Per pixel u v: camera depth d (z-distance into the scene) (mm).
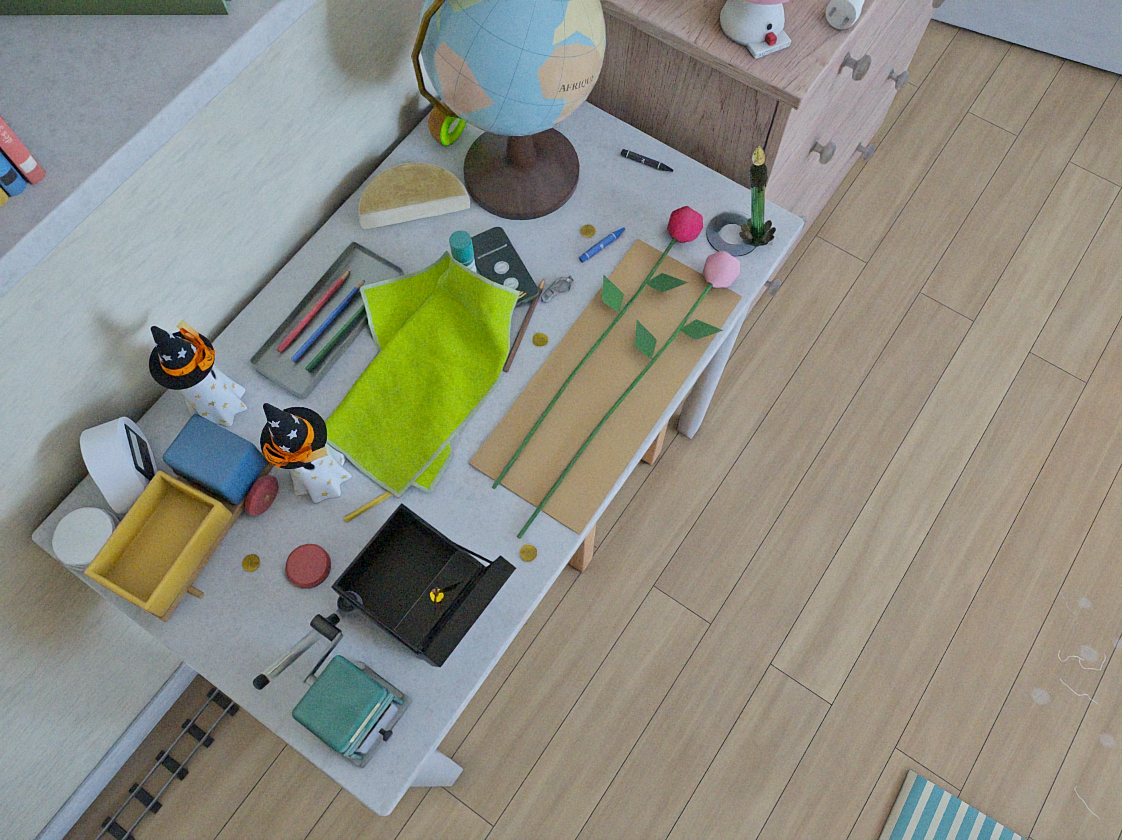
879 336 1859
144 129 574
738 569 1676
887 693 1593
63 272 875
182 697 1591
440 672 963
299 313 1123
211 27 605
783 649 1621
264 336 1115
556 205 1176
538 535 1020
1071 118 2070
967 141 2046
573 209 1186
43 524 1025
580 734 1567
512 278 1131
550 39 917
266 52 944
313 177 1127
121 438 966
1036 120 2068
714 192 1196
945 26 2175
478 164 1190
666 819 1516
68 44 599
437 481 1037
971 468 1751
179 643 975
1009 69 2125
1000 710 1582
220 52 597
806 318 1875
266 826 1513
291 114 1029
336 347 1107
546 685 1598
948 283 1906
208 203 993
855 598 1656
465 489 1041
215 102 922
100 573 946
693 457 1760
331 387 1089
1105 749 1557
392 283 1121
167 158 908
